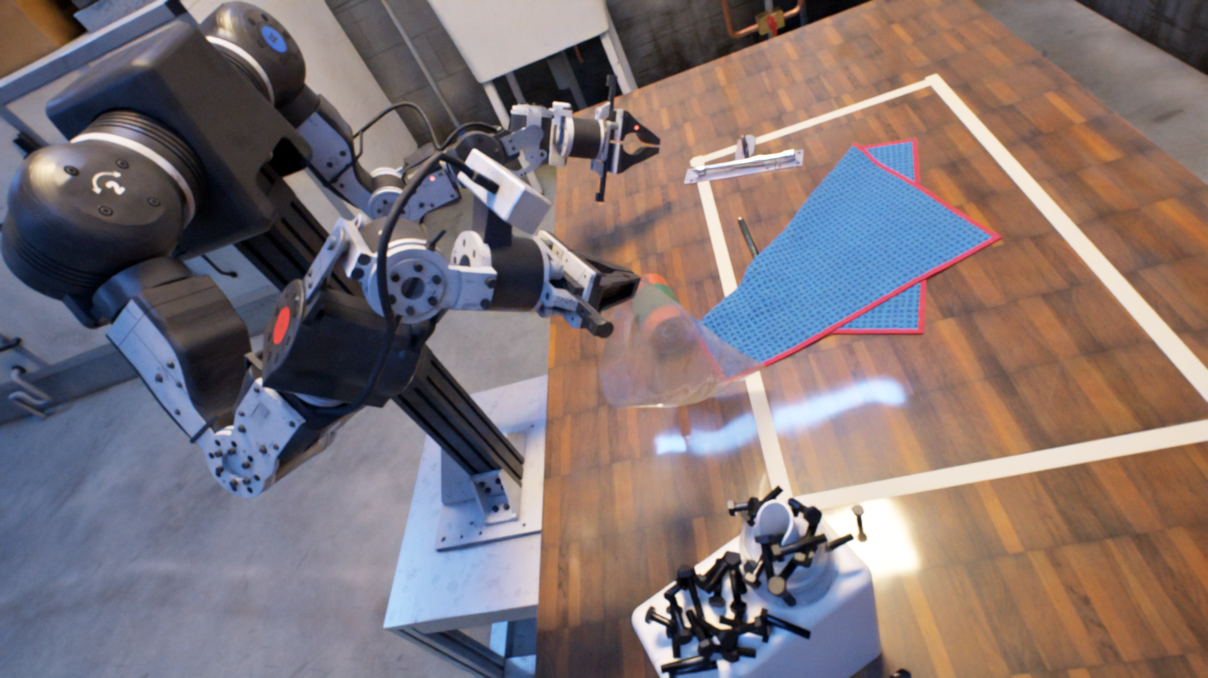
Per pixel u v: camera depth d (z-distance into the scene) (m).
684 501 0.644
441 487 1.032
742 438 0.668
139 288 0.464
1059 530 0.506
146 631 1.800
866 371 0.667
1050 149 0.779
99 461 2.498
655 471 0.680
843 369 0.679
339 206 2.236
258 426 0.450
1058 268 0.665
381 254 0.350
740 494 0.627
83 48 1.805
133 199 0.468
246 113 0.598
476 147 0.806
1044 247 0.688
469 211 2.749
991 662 0.466
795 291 0.769
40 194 0.427
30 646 1.935
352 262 0.371
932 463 0.578
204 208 0.572
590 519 0.670
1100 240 0.668
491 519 1.011
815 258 0.795
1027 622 0.474
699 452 0.676
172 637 1.749
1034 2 2.248
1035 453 0.551
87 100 0.517
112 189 0.460
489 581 0.959
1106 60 1.914
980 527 0.529
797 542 0.353
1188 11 1.726
